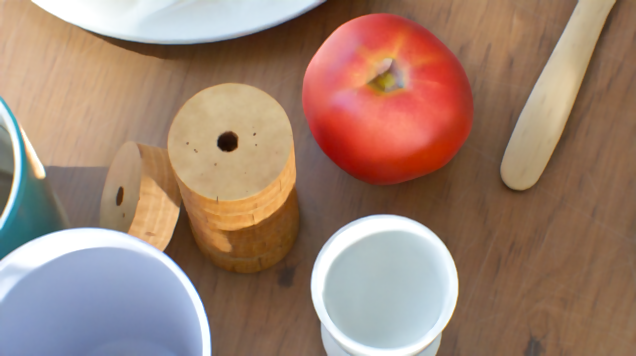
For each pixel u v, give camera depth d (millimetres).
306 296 545
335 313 502
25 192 464
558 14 585
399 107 511
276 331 540
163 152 530
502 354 535
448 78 519
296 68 578
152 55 582
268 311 543
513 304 542
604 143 565
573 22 578
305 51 581
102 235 445
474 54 579
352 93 516
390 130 510
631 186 558
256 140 476
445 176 561
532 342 537
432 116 513
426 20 585
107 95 576
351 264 508
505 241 551
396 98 512
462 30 583
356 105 514
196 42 563
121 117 572
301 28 585
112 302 498
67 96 576
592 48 576
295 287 546
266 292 546
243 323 542
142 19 569
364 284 512
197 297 437
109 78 578
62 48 584
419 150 514
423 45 521
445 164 563
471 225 554
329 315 495
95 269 471
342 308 506
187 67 579
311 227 555
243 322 542
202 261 550
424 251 497
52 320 491
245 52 581
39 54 583
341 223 555
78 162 566
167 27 566
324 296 492
